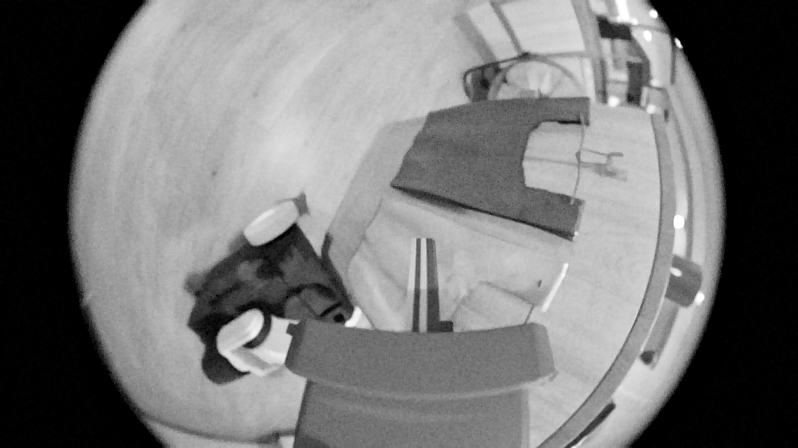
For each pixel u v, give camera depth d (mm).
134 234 244
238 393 586
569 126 221
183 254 415
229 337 333
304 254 535
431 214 340
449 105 973
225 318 426
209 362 278
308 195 685
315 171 677
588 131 191
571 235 165
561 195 192
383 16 596
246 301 471
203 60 284
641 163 111
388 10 593
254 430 650
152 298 300
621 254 121
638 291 86
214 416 422
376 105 738
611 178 153
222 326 408
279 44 434
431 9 702
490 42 856
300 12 411
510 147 268
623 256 118
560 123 219
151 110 209
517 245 217
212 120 397
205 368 261
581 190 188
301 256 521
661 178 80
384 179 580
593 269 147
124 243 202
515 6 499
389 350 53
